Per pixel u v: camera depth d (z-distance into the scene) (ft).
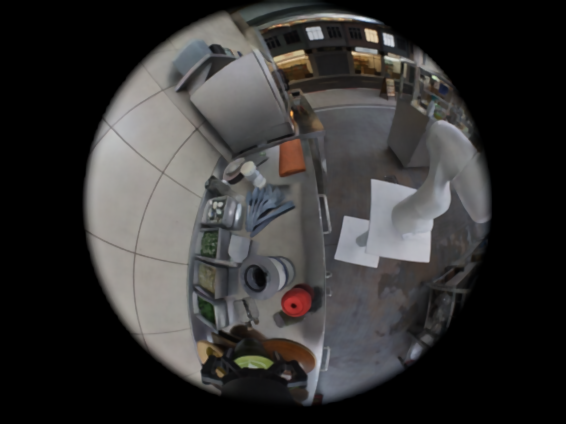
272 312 0.714
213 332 0.622
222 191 1.491
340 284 2.696
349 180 4.088
